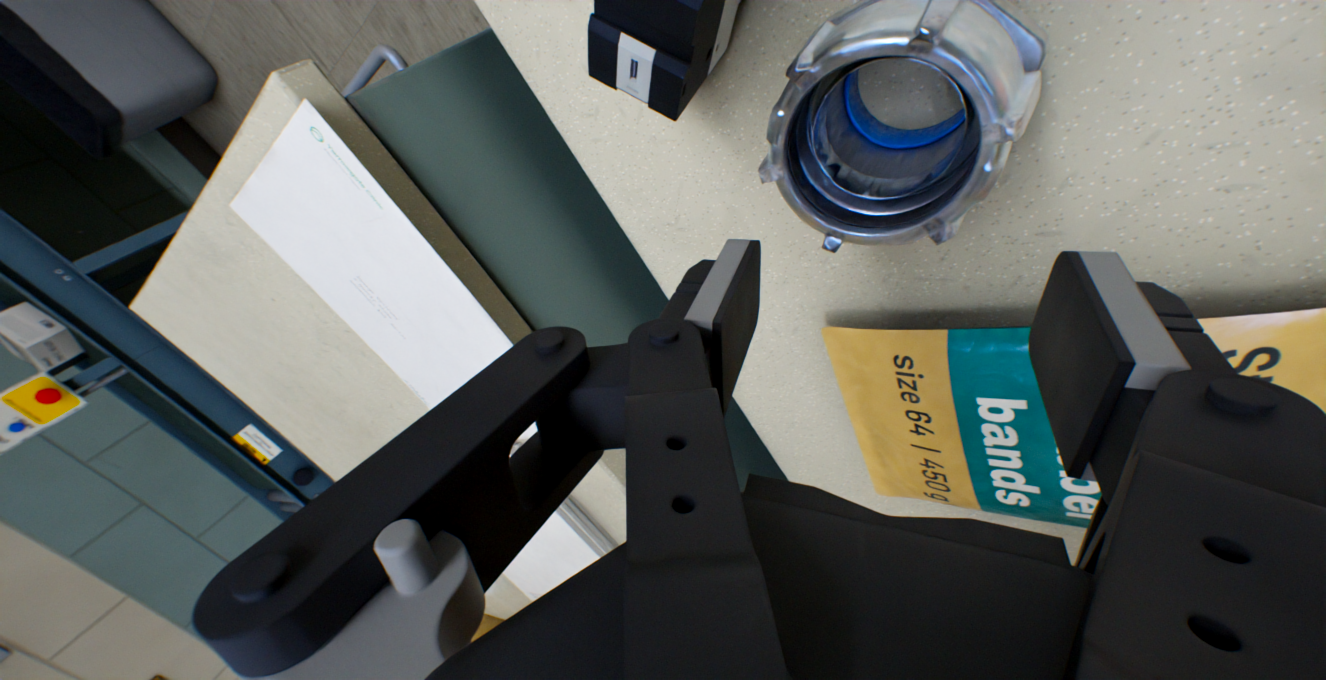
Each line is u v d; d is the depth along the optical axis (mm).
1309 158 221
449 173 342
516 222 370
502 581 720
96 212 2104
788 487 69
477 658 55
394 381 469
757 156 311
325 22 1615
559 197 398
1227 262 249
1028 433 295
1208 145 229
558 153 403
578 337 97
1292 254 240
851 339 331
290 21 1679
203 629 60
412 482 73
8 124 2016
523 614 59
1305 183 226
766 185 319
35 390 1500
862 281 329
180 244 487
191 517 2139
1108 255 103
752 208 333
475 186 353
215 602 63
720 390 107
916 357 309
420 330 384
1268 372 243
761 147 306
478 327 346
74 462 1978
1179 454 66
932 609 55
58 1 1783
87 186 2102
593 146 359
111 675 1977
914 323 331
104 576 1988
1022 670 50
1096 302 92
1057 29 226
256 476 1989
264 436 1826
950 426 318
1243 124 222
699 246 369
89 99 1751
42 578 1908
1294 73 210
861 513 65
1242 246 244
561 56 330
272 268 436
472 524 81
